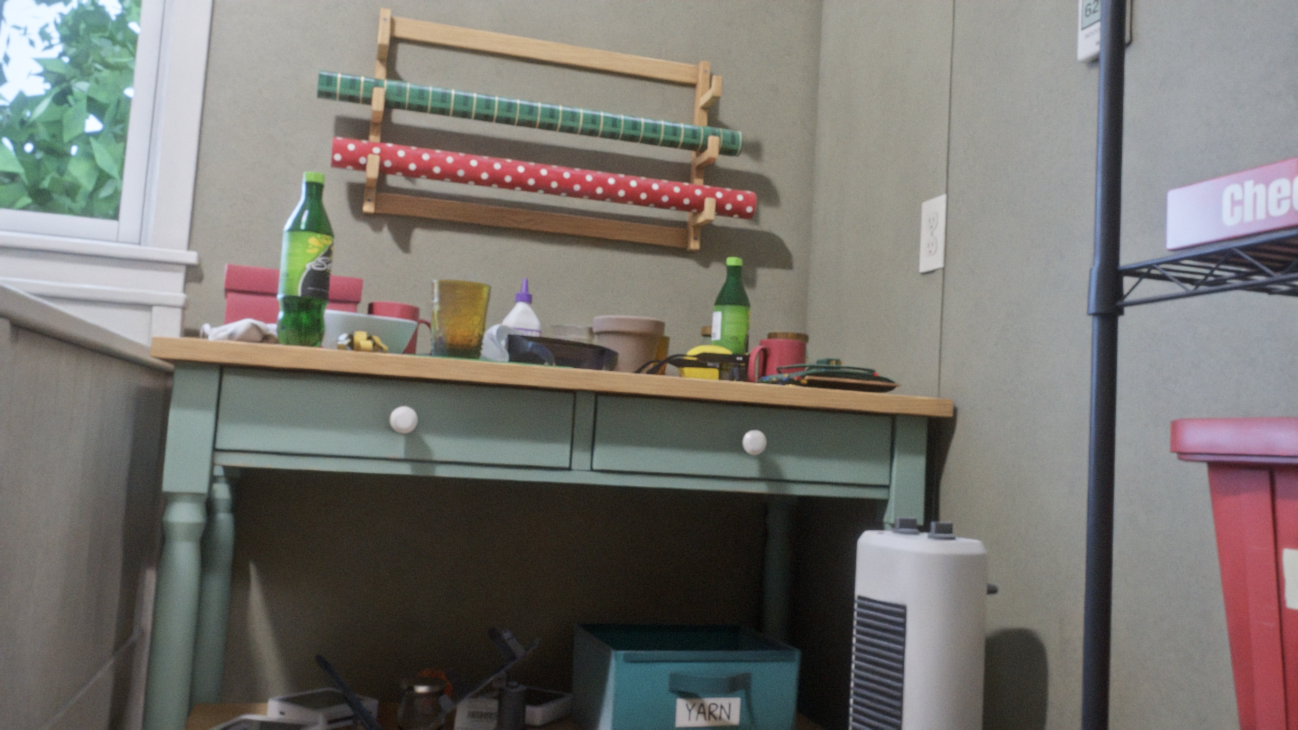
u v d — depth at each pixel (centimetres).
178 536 132.6
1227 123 114.7
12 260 176.4
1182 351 118.2
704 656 162.0
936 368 166.6
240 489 184.8
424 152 187.8
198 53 186.3
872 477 159.3
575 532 200.4
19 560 100.9
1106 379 80.9
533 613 197.2
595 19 208.0
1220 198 73.9
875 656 131.1
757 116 216.1
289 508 186.8
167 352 130.5
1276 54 109.3
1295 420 65.8
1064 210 140.0
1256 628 71.1
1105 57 83.5
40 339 101.5
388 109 196.0
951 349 163.5
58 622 117.7
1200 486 114.2
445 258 197.0
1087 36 135.6
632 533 203.4
